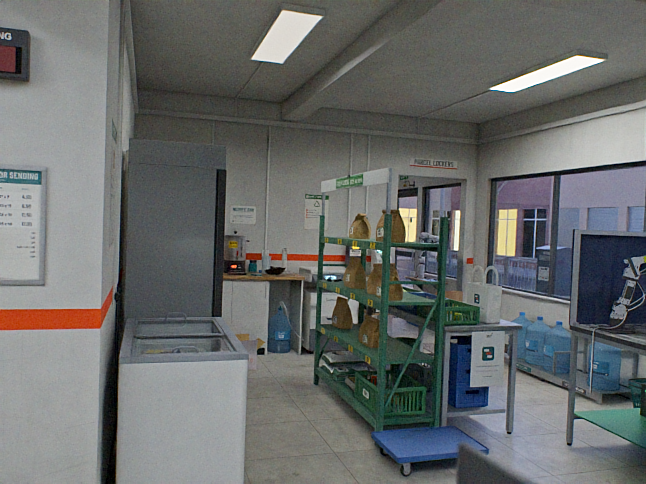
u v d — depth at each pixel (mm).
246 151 6562
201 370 2524
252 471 3293
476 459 449
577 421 4396
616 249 3982
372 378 4288
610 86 5351
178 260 3534
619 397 5095
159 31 4292
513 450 3762
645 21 3152
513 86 5350
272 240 6697
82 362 2206
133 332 2971
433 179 8626
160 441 2483
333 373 4731
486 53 4520
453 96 6018
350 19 3891
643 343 3293
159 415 2477
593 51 4370
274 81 5673
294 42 4301
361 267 4512
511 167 6778
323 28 4089
